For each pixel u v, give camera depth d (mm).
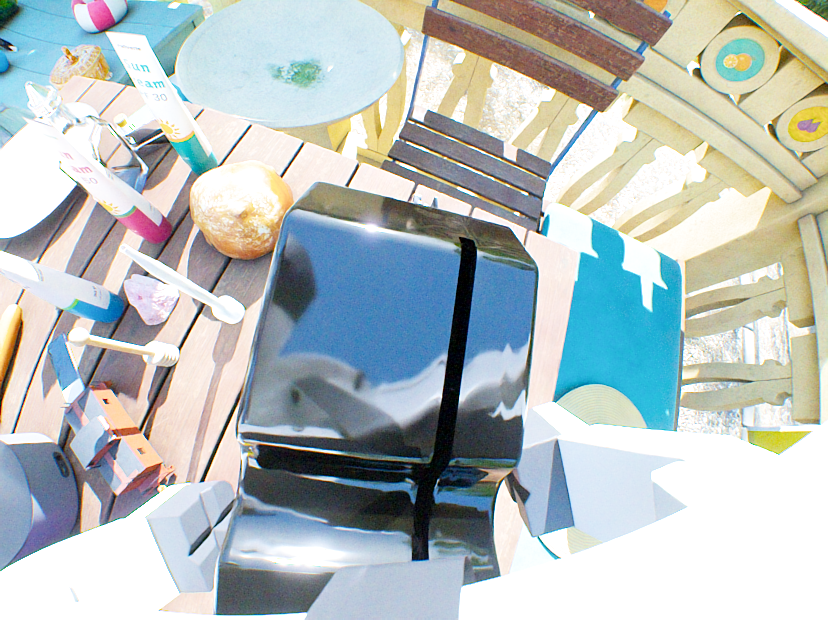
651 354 771
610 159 829
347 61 577
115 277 266
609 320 780
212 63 505
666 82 570
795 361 578
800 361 565
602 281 813
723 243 838
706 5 409
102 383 226
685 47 498
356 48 581
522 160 746
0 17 559
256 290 287
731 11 392
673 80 559
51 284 173
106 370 242
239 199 250
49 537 162
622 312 793
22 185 264
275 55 565
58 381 228
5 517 143
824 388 467
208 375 258
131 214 231
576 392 689
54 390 225
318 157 343
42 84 532
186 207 300
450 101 848
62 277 187
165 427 239
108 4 555
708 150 688
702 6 414
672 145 708
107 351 246
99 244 274
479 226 58
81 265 263
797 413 532
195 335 266
